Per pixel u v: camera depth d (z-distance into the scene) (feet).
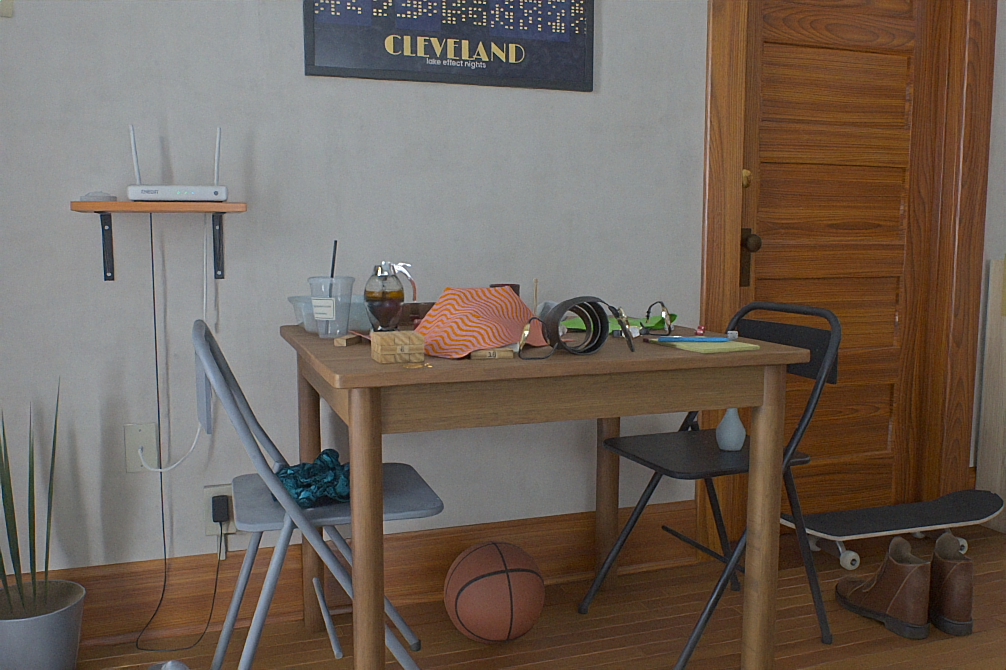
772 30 8.670
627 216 8.082
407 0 7.145
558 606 7.657
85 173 6.546
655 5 7.940
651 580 8.234
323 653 6.778
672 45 8.041
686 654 6.295
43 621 5.941
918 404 9.836
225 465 7.130
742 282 8.865
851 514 9.042
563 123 7.772
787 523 8.373
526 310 6.027
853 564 8.462
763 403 5.652
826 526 8.700
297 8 6.918
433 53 7.267
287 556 7.334
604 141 7.922
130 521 6.931
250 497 5.657
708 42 8.125
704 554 8.711
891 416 9.756
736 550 6.407
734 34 8.172
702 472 6.294
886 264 9.465
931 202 9.578
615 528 7.956
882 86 9.247
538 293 7.874
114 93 6.551
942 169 9.429
